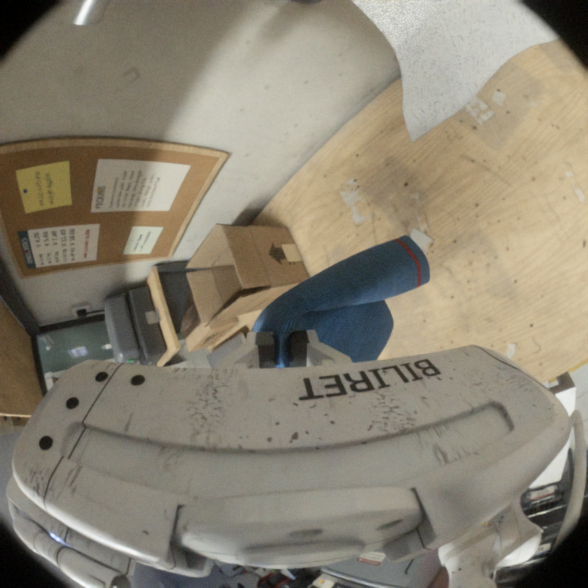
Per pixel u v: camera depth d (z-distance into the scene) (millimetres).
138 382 73
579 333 206
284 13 192
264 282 509
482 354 84
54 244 374
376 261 190
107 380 72
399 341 479
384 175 444
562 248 225
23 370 383
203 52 220
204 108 325
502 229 307
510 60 170
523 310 295
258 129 425
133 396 67
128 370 80
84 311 671
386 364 87
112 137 274
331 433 59
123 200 409
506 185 283
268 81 320
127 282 722
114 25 107
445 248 390
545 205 236
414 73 65
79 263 485
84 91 172
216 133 391
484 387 66
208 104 320
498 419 53
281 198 642
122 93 217
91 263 517
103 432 52
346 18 214
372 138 441
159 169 393
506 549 121
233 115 367
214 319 552
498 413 55
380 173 449
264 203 699
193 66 237
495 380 68
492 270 332
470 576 113
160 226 555
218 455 53
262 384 79
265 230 579
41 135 176
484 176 309
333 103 418
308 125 464
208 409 67
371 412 65
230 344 827
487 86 238
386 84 389
